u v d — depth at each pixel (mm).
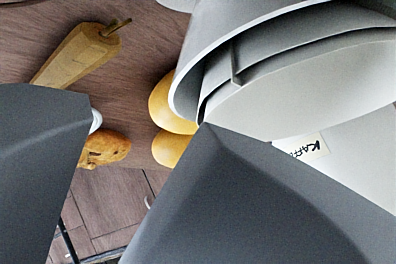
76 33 202
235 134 65
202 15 145
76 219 2649
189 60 140
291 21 124
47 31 208
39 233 50
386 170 317
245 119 221
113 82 308
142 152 557
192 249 56
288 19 125
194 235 56
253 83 213
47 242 58
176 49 274
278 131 233
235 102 213
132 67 289
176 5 205
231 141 55
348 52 184
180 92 185
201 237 54
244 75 135
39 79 247
